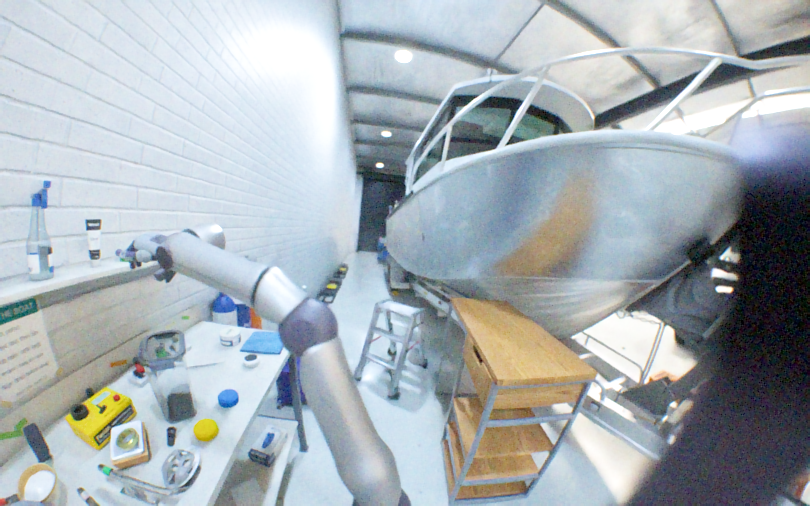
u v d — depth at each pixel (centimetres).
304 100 217.8
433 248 235.8
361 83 446.6
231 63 85.2
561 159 95.1
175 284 77.3
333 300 400.6
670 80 194.7
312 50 197.8
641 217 81.1
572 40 225.0
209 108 81.5
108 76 25.9
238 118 109.4
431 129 296.1
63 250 24.8
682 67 154.4
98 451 16.1
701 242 64.0
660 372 133.0
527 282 157.7
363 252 1216.0
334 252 632.0
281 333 28.0
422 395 182.5
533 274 146.0
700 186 52.8
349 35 292.4
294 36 145.7
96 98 25.1
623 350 252.5
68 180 23.8
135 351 50.0
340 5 228.0
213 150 94.0
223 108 92.5
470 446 85.9
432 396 181.8
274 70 134.5
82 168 27.8
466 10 226.8
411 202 284.9
